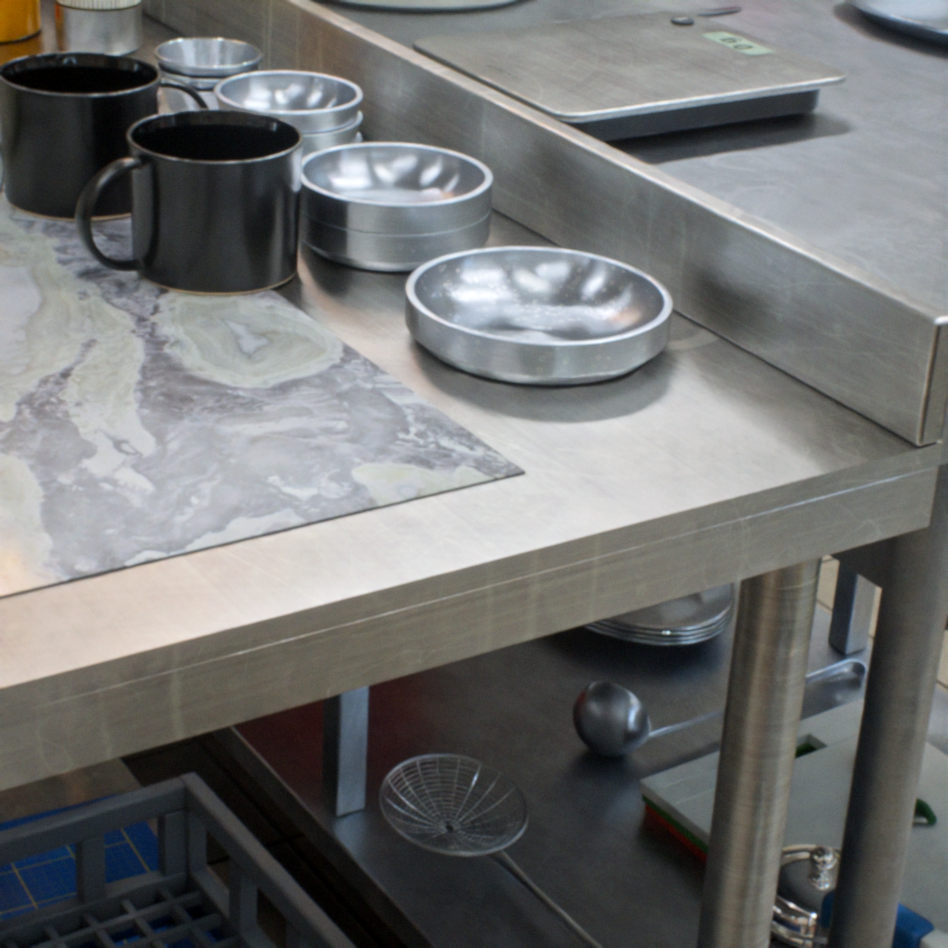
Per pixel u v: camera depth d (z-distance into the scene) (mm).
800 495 974
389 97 1358
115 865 1809
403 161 1250
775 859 1101
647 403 1037
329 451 968
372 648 869
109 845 1834
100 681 802
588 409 1027
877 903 1258
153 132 1160
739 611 1047
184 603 840
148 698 817
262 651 839
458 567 879
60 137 1198
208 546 882
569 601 920
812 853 1508
